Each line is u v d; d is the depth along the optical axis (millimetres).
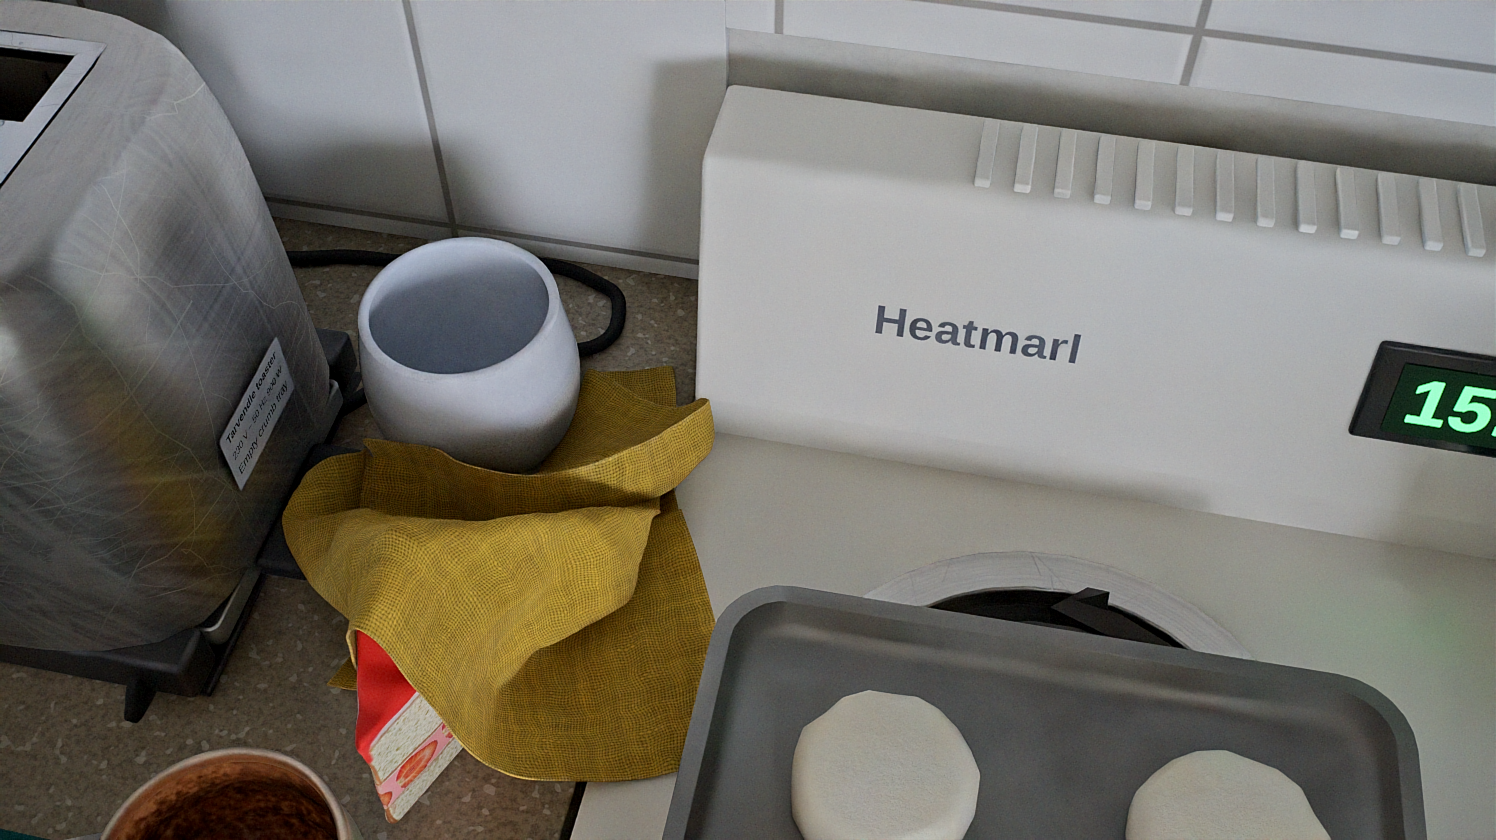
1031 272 527
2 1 489
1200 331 527
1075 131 535
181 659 510
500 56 593
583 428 600
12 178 431
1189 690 508
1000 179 518
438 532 469
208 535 505
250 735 525
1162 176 519
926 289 540
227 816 469
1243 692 504
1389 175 513
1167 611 549
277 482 547
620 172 628
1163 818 454
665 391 625
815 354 568
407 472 568
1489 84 508
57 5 487
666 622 547
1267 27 510
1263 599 553
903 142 531
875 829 453
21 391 418
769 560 566
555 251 675
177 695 535
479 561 480
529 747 500
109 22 481
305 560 518
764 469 594
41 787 512
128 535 474
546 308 589
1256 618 548
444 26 588
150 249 448
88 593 486
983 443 576
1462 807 499
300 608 559
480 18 581
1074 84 553
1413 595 554
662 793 505
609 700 527
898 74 567
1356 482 551
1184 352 533
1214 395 541
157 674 512
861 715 477
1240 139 556
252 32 612
